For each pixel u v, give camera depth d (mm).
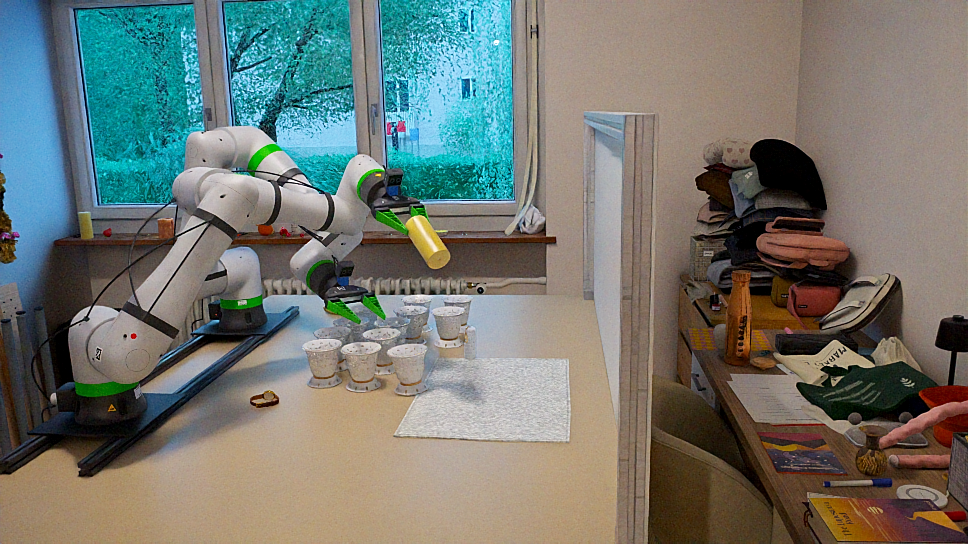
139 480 1515
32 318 3763
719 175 3361
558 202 3654
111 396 1709
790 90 3441
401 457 1594
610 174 1922
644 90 3504
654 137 1033
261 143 2302
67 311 4033
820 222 2940
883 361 2185
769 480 1616
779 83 3439
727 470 1776
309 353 1996
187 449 1653
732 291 2311
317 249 2201
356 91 3805
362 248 4037
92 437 1725
